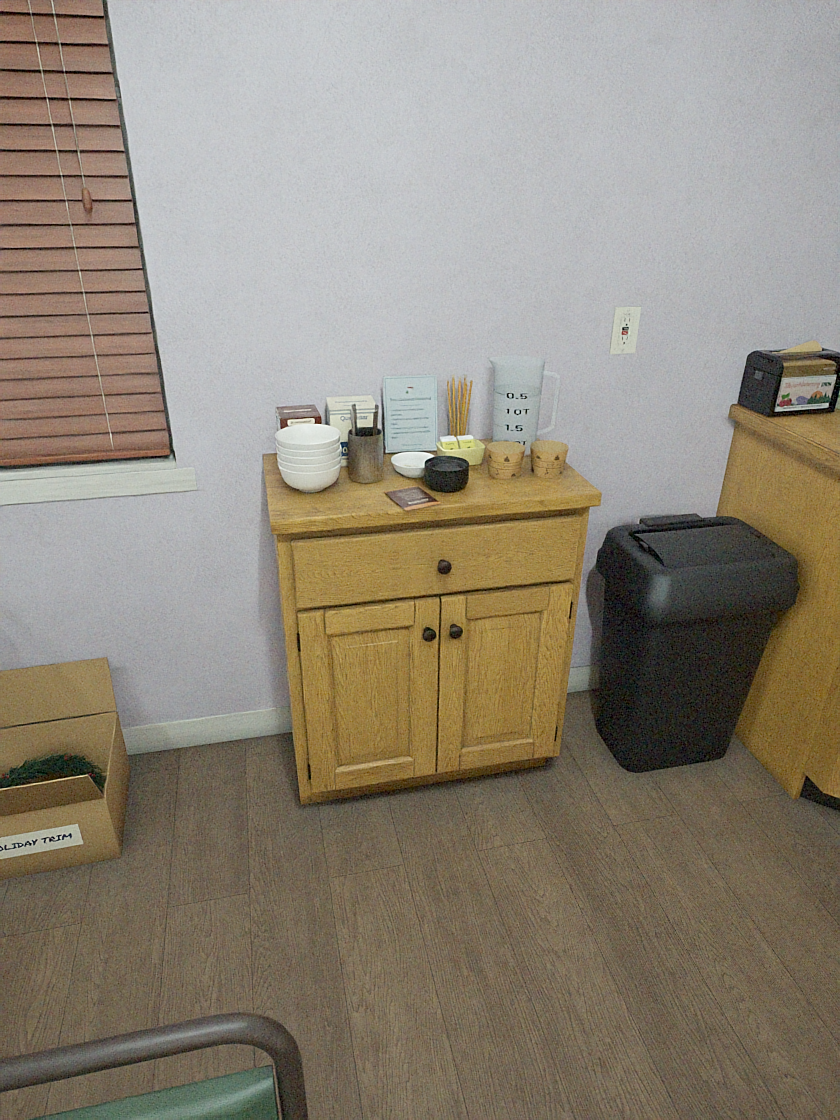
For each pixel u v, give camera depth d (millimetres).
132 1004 1459
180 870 1742
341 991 1487
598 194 1686
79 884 1704
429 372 1786
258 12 1393
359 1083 1336
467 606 1644
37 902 1661
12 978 1503
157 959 1544
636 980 1513
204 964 1535
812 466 1773
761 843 1827
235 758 2078
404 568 1563
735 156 1716
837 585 1732
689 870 1755
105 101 1428
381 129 1528
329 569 1524
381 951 1565
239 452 1770
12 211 1470
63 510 1738
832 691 1780
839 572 1722
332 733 1723
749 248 1825
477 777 2021
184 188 1497
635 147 1657
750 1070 1360
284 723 2157
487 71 1524
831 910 1660
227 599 1940
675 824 1879
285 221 1566
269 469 1684
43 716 1900
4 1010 1445
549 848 1809
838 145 1758
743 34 1600
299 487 1530
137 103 1415
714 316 1887
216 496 1806
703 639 1830
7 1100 1304
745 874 1745
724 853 1800
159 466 1736
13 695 1865
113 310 1589
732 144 1702
